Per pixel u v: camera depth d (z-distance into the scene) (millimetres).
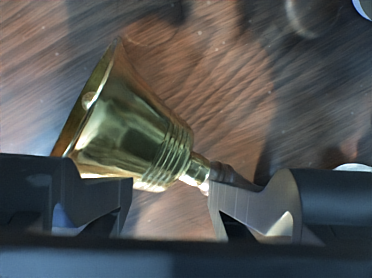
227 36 234
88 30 227
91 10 223
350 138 262
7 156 66
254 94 247
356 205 64
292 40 238
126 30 228
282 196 71
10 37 225
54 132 245
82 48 230
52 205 63
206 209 272
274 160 263
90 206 85
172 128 192
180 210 271
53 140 247
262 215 81
